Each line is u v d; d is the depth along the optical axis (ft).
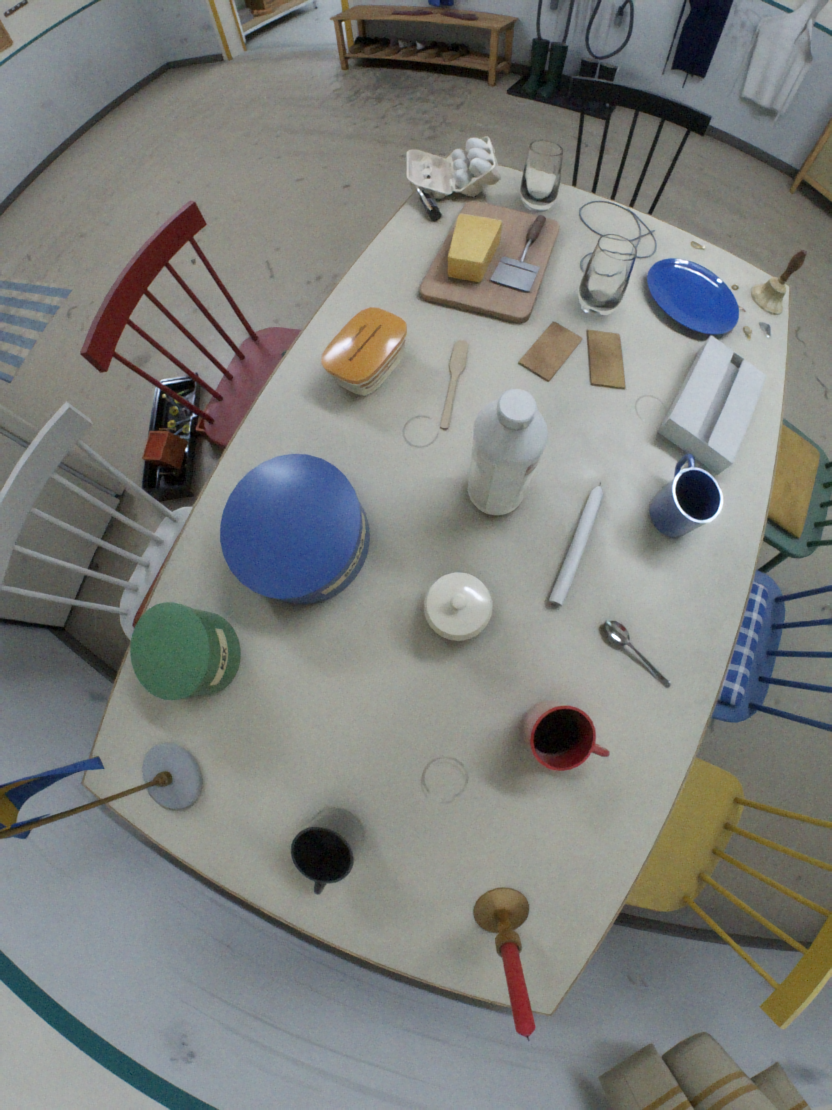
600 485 2.264
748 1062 1.480
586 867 1.850
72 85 6.067
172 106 7.339
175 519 3.229
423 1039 1.536
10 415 2.880
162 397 4.856
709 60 5.078
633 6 4.519
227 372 3.454
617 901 1.800
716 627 2.101
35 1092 0.401
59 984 0.890
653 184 6.130
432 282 2.496
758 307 2.567
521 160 6.197
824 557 4.674
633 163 6.274
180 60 7.932
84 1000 0.898
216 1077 0.882
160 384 2.812
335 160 6.244
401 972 1.724
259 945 1.824
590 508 2.176
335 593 2.118
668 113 2.887
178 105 7.321
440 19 5.635
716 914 3.760
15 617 3.611
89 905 1.408
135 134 7.078
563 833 1.894
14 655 3.165
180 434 4.972
